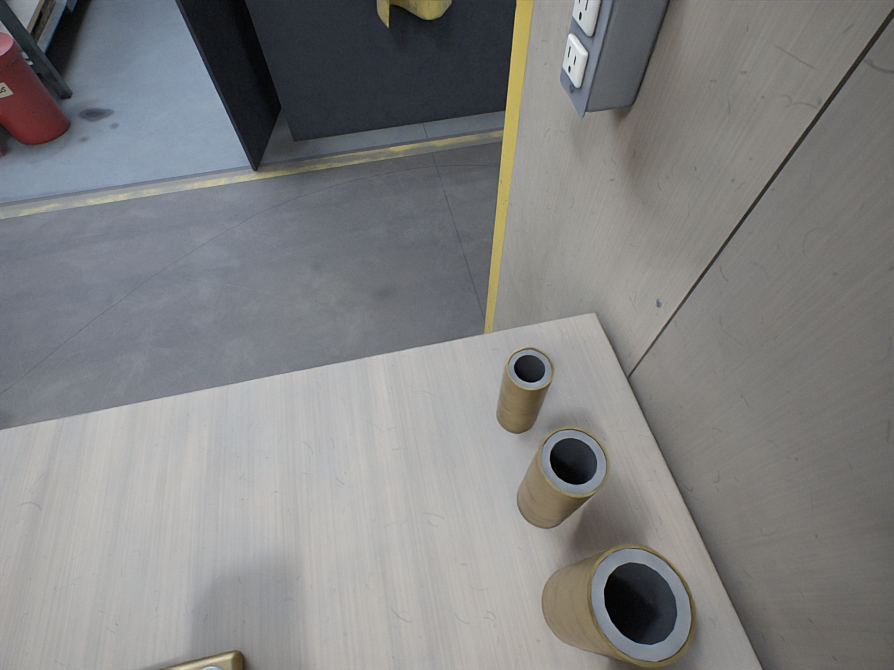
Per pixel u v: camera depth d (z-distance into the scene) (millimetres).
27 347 1561
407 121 2147
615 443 443
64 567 394
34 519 415
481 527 406
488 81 2069
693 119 325
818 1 225
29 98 1994
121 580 388
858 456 251
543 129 596
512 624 368
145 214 1883
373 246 1775
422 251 1759
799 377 279
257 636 366
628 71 360
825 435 269
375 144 2095
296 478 430
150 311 1631
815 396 271
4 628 372
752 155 282
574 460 349
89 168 2036
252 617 373
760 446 323
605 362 489
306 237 1805
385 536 403
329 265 1729
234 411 466
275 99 2154
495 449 442
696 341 371
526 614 372
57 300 1662
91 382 1489
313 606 377
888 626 253
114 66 2465
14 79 1923
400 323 1590
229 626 370
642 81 374
